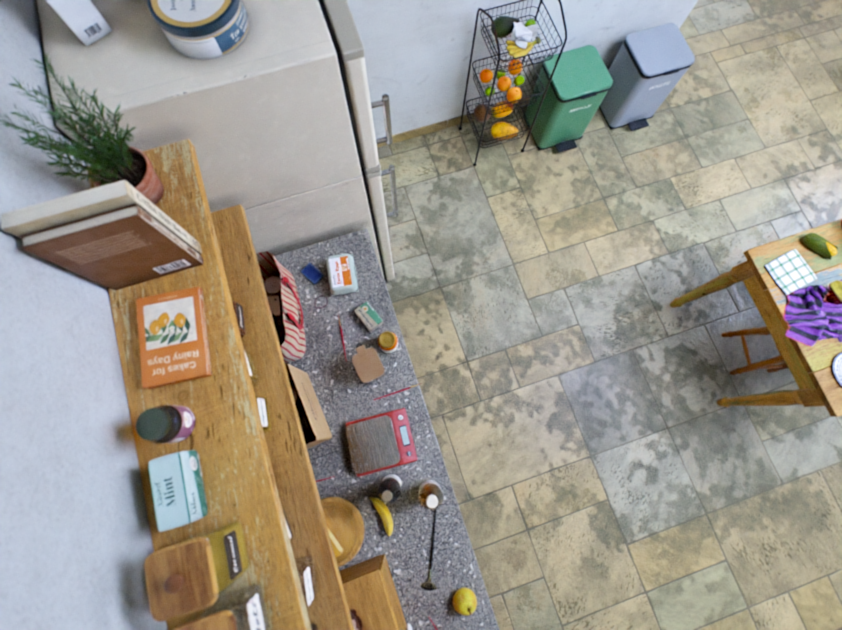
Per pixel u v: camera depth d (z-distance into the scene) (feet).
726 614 7.634
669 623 7.589
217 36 3.179
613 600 7.659
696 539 7.911
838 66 10.399
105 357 2.966
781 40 10.553
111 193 2.441
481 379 8.530
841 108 10.123
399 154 9.668
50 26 3.371
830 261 6.503
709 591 7.715
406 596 4.997
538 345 8.706
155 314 3.112
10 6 3.158
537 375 8.565
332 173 4.778
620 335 8.779
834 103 10.153
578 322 8.835
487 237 9.234
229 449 2.973
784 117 10.043
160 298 3.140
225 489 2.913
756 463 8.238
